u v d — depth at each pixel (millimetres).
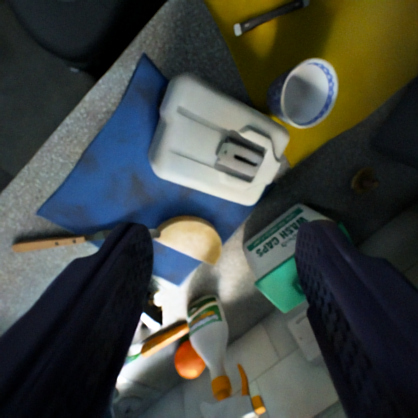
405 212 523
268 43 326
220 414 338
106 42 816
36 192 350
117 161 354
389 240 508
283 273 375
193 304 508
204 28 305
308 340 459
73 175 349
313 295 75
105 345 59
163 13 289
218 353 408
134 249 80
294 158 413
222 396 355
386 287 51
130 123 335
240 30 310
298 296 409
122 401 611
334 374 58
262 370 516
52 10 736
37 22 741
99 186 365
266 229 457
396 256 480
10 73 982
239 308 559
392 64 376
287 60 341
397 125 394
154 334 538
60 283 59
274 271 369
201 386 592
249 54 327
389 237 512
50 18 743
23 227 369
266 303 572
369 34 349
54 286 58
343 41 346
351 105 392
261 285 377
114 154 348
